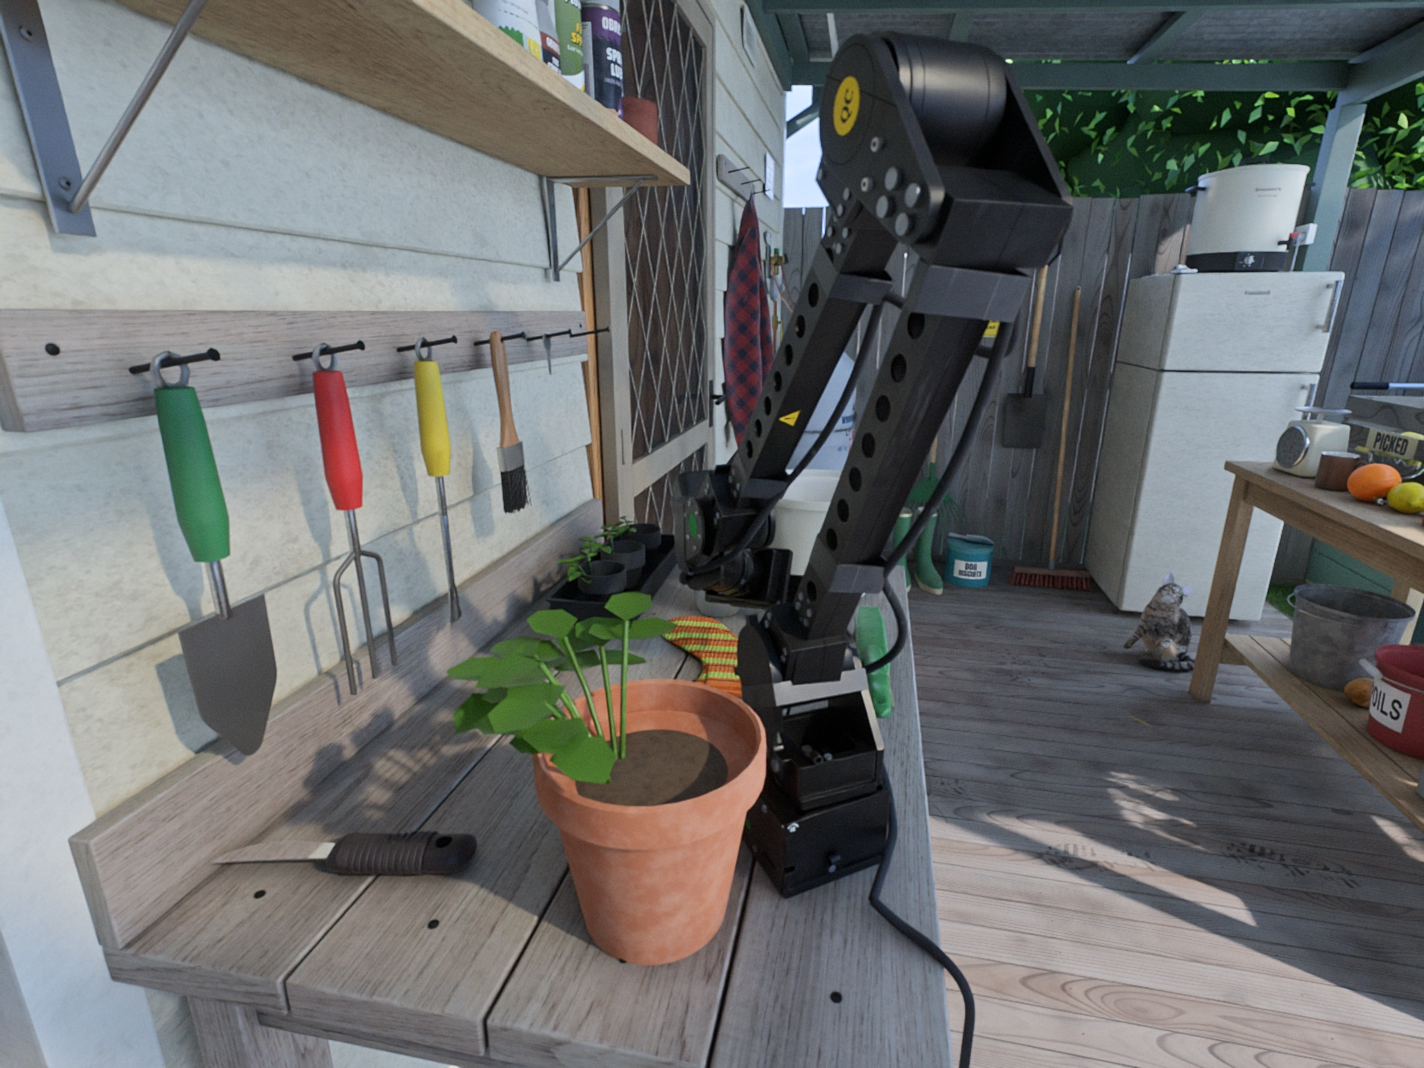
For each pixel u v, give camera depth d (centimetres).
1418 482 194.1
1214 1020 140.1
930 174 32.2
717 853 47.2
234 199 58.1
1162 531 306.1
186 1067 59.8
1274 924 161.9
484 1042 46.3
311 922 52.6
